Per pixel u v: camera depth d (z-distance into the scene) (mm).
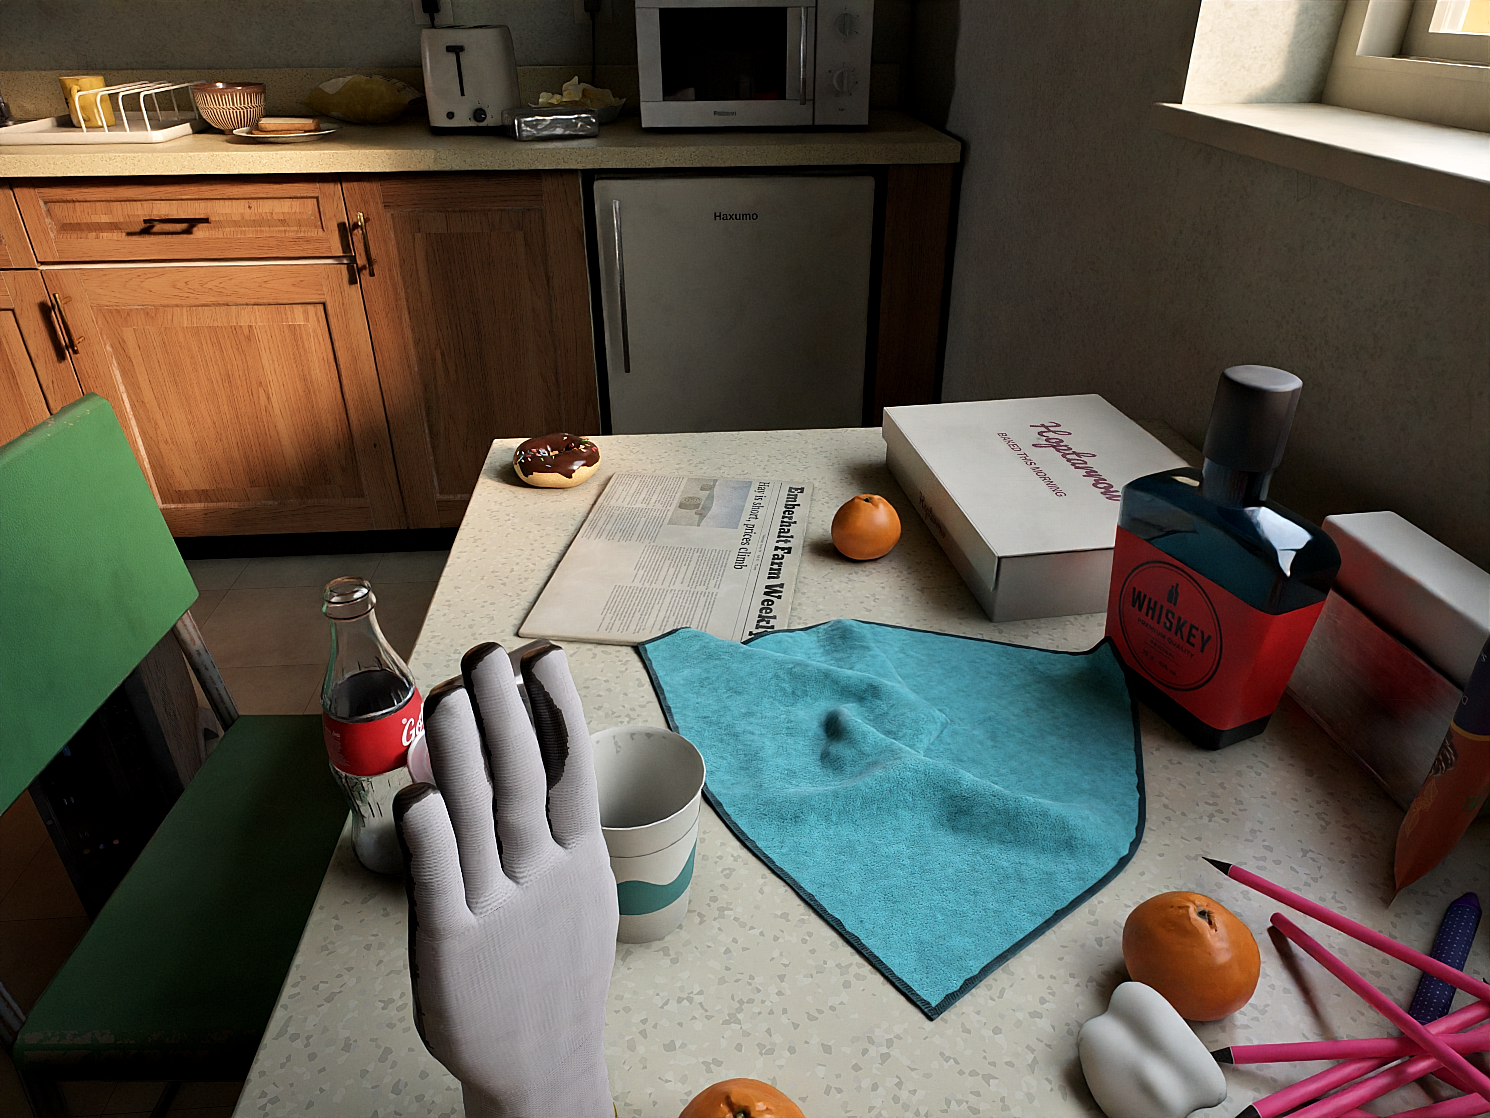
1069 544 751
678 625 757
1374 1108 435
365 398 2105
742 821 582
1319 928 519
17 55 2257
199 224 1919
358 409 2116
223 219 1914
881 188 2027
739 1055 458
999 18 1718
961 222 1995
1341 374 862
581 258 1996
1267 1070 451
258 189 1892
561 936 356
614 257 1988
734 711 666
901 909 527
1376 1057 437
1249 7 1070
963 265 1992
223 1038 755
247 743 1045
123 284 1958
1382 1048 433
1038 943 511
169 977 798
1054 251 1508
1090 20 1347
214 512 2208
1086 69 1366
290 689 1913
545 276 2016
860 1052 459
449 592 811
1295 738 650
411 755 507
